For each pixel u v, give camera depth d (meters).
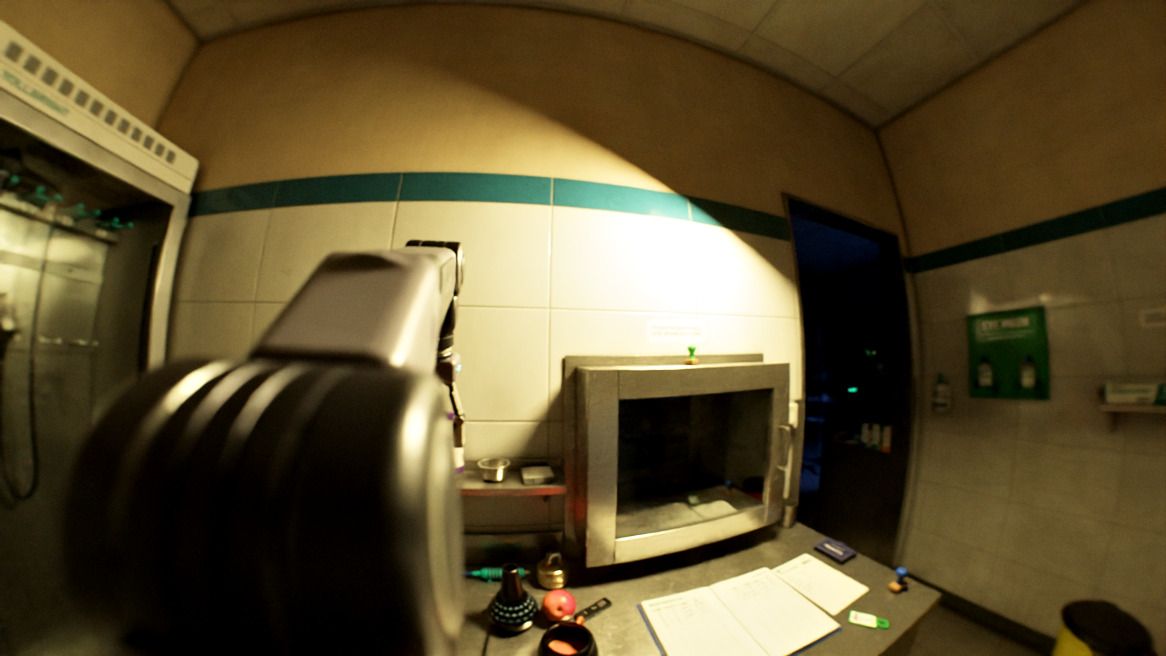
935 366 1.116
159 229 0.549
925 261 1.176
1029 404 0.622
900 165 1.251
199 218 0.624
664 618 0.498
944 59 0.723
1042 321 0.586
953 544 0.814
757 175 1.048
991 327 0.820
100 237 0.424
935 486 1.003
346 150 0.762
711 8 0.903
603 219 0.888
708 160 1.004
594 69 0.961
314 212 0.722
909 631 0.294
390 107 0.802
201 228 0.625
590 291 0.857
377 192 0.767
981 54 0.592
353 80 0.783
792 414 0.914
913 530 1.054
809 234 3.182
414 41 0.840
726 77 1.099
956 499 0.873
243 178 0.677
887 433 1.311
